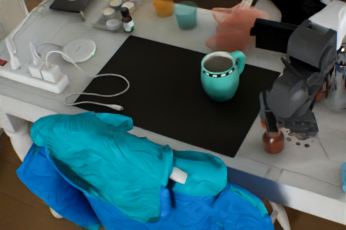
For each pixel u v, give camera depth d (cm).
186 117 140.1
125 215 134.1
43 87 153.2
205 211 122.8
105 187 130.1
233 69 135.4
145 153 116.3
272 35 146.6
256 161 128.5
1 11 231.3
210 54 139.5
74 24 172.3
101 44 164.0
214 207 118.8
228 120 137.7
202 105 142.1
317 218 200.6
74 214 155.2
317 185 121.9
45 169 138.0
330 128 132.0
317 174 123.8
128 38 163.9
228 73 134.8
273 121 114.0
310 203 123.9
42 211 218.6
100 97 149.0
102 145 118.7
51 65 150.1
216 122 137.8
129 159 116.6
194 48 157.4
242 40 151.2
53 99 151.1
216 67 144.0
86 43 163.5
